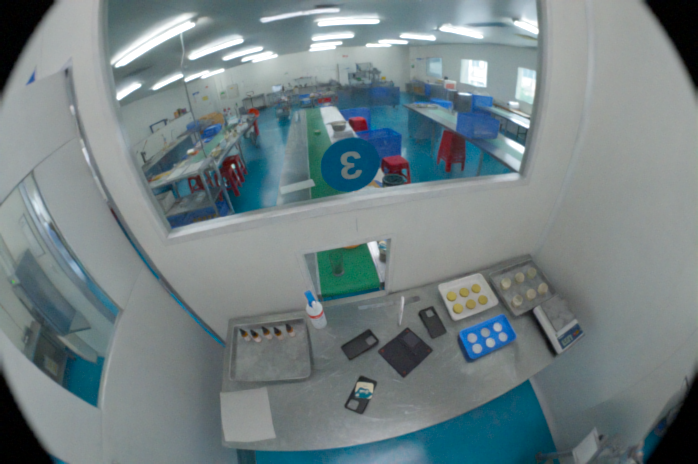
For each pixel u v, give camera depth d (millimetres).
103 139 417
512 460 747
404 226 880
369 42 8114
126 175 517
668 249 259
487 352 795
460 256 1074
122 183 532
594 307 731
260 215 752
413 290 1127
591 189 726
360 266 1251
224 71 9228
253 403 734
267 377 827
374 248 1348
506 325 887
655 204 330
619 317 540
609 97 439
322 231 826
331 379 824
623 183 511
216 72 8485
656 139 246
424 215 863
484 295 1026
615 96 401
